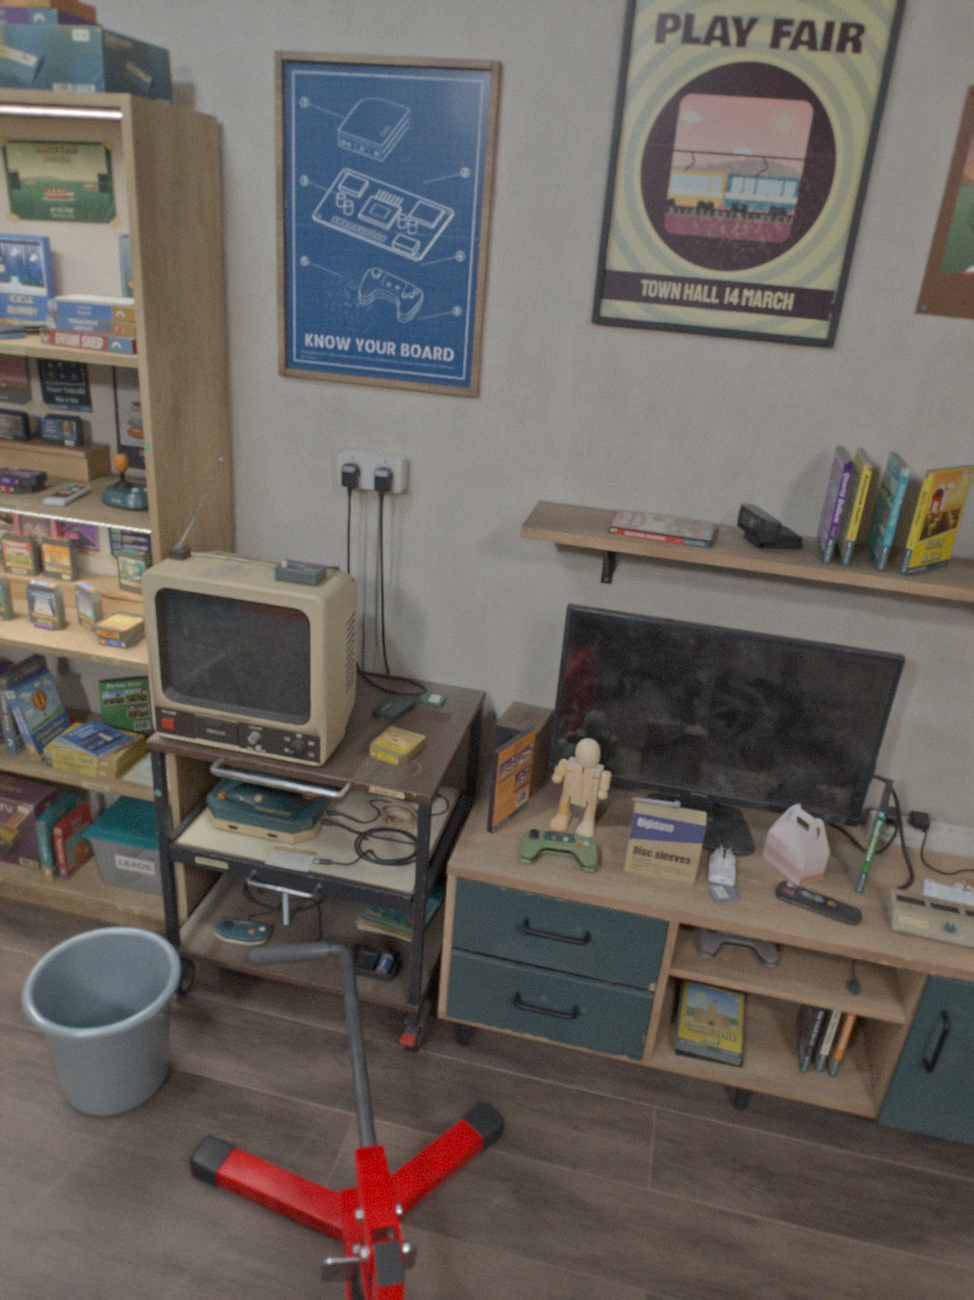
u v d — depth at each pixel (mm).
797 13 1523
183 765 2065
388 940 2113
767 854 1880
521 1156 1813
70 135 1837
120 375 2013
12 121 1852
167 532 1844
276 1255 1603
